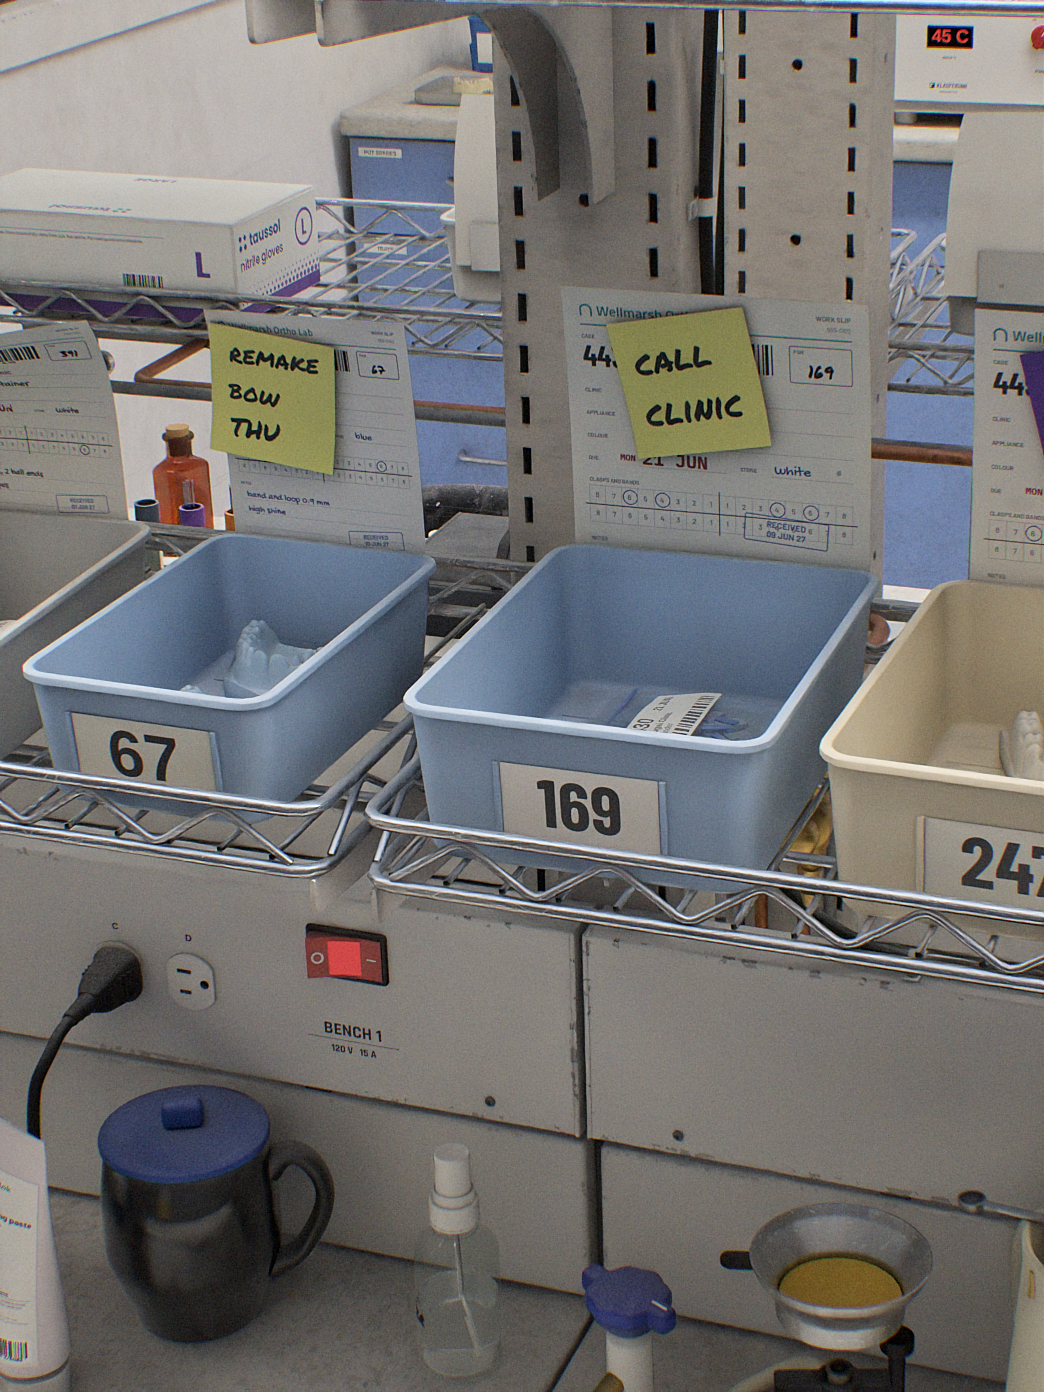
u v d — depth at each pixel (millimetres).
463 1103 1411
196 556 1222
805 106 1541
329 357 1180
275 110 4054
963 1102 1298
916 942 1791
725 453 1153
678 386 1142
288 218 1861
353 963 1398
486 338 4300
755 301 1112
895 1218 1264
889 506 4155
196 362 3909
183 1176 1372
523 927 1354
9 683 1149
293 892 1399
